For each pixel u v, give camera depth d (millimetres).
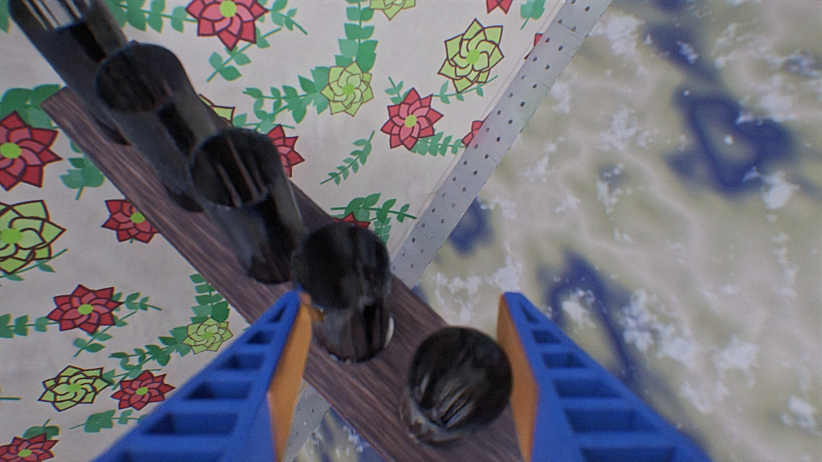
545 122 685
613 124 620
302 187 683
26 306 609
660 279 550
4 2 453
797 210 481
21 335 625
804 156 486
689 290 529
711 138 544
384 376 170
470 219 736
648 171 581
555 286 629
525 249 667
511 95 739
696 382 508
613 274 584
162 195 187
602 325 581
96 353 684
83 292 630
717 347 502
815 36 499
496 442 165
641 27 621
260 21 551
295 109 621
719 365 498
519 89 725
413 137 716
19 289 594
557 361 114
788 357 464
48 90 502
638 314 558
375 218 765
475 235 725
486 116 752
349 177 707
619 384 102
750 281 495
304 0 559
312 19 573
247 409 94
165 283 672
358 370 170
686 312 527
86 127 195
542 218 659
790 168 491
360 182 719
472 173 752
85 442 757
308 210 188
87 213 581
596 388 105
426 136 725
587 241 613
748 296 494
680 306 532
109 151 192
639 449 88
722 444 484
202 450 86
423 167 753
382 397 168
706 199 535
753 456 467
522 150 700
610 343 571
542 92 699
